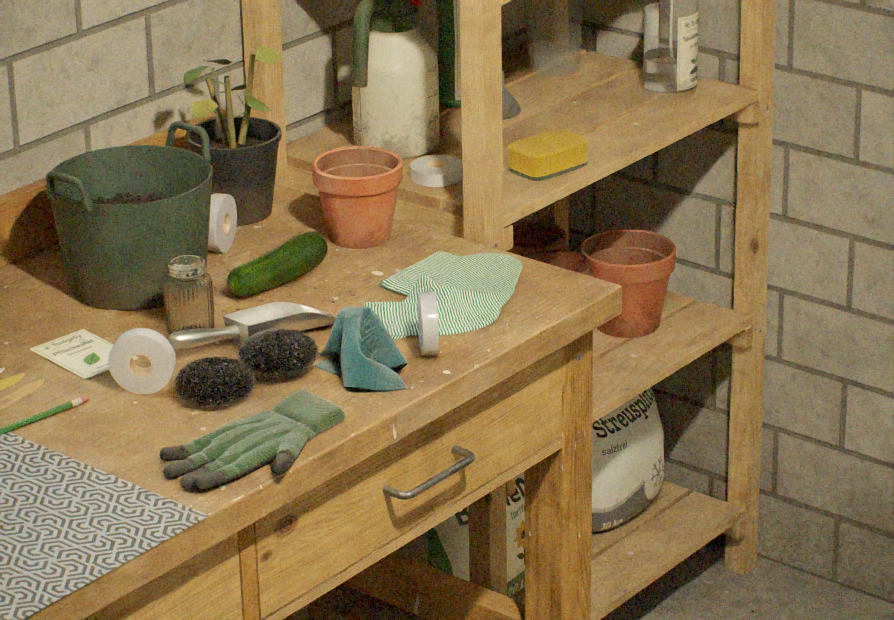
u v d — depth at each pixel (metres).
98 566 2.554
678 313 4.011
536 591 3.340
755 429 4.098
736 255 3.981
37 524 2.637
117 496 2.691
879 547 4.079
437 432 2.994
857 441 4.037
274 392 2.918
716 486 4.261
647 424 4.065
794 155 3.931
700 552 4.269
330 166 3.339
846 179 3.883
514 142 3.540
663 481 4.231
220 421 2.853
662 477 4.138
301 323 3.033
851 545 4.115
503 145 3.644
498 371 3.009
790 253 3.999
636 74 3.920
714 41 3.957
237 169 3.338
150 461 2.766
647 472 4.077
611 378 3.800
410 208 3.503
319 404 2.839
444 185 3.499
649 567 3.971
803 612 4.082
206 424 2.847
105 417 2.867
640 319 3.912
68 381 2.955
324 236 3.345
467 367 2.970
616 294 3.173
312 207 3.440
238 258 3.282
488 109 3.307
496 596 3.455
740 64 3.853
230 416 2.864
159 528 2.625
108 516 2.651
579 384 3.214
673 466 4.309
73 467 2.753
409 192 3.495
